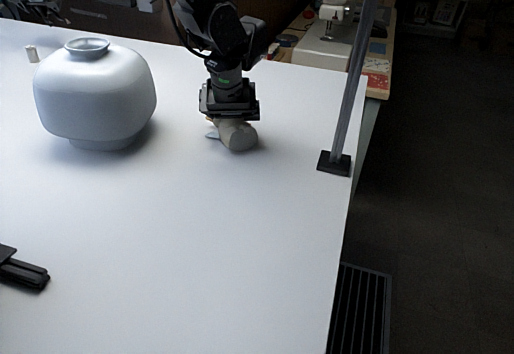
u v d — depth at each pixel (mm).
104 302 458
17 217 567
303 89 987
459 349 1363
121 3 1260
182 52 1168
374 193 2064
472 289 1578
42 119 659
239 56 610
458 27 4391
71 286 474
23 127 773
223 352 415
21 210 579
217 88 655
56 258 508
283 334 436
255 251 535
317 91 981
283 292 482
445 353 1349
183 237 550
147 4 1230
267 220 587
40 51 1120
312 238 560
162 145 743
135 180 651
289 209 609
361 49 570
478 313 1487
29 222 559
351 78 597
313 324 448
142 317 445
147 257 517
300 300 473
